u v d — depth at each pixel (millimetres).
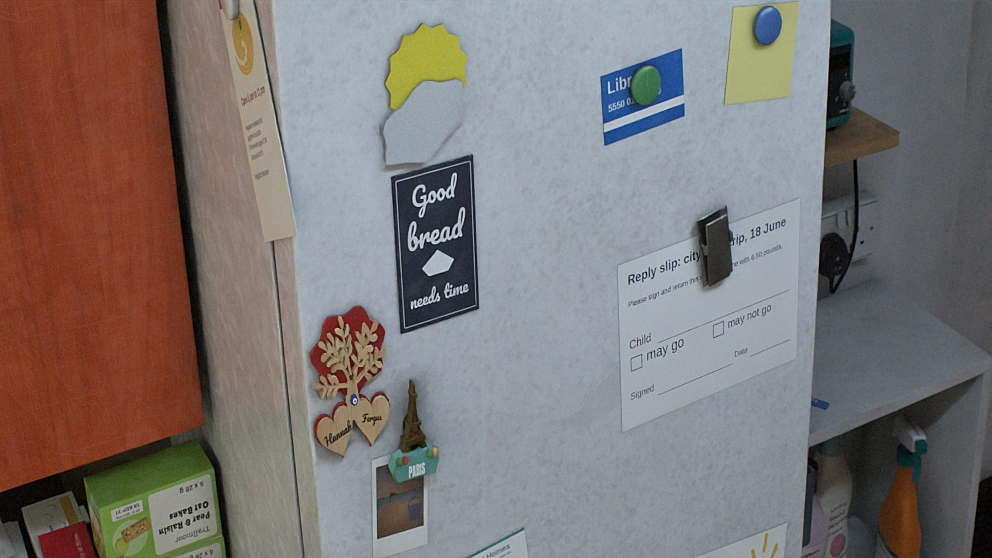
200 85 1336
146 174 1434
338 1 1116
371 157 1173
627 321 1350
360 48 1137
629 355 1364
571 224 1286
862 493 2547
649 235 1331
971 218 2495
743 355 1433
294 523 1334
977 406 2229
